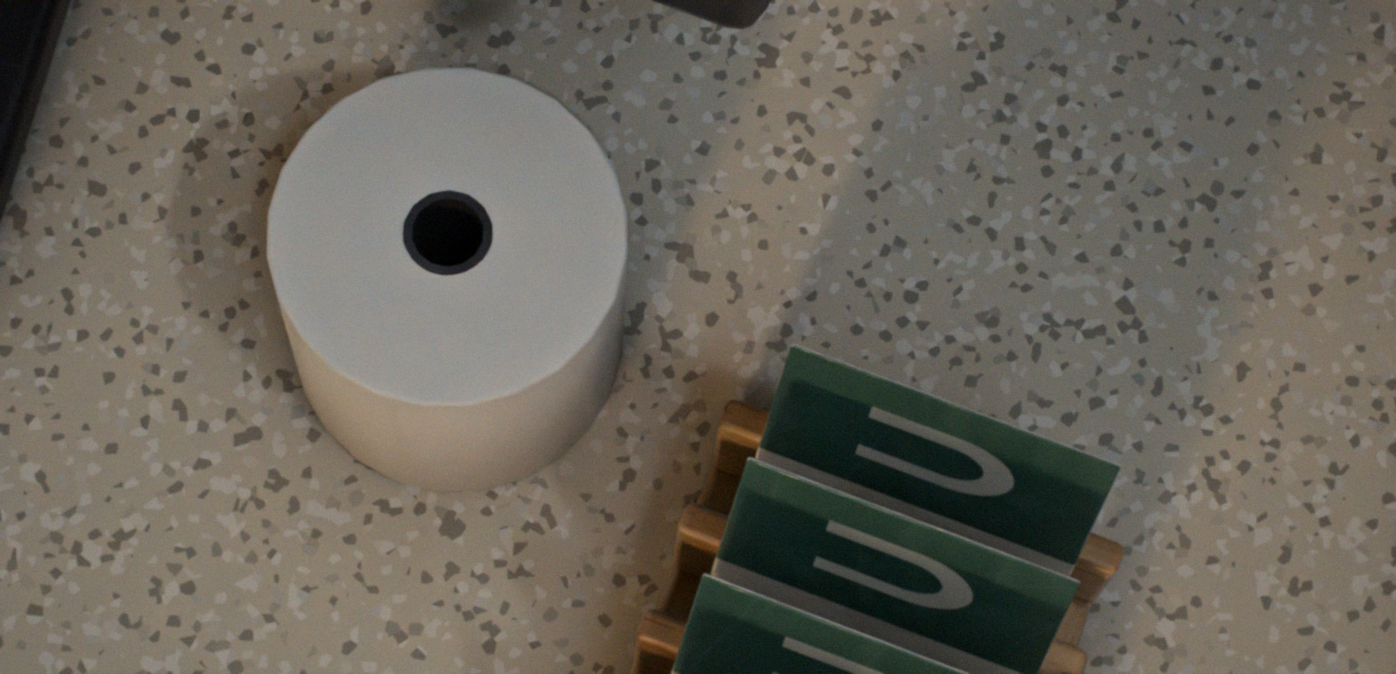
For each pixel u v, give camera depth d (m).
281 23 0.594
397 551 0.566
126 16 0.593
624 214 0.525
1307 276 0.588
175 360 0.574
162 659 0.558
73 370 0.573
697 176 0.589
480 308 0.520
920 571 0.490
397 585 0.564
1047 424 0.578
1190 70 0.599
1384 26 0.603
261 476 0.569
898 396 0.490
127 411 0.571
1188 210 0.591
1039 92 0.596
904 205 0.589
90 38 0.592
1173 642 0.567
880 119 0.594
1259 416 0.580
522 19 0.596
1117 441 0.577
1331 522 0.574
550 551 0.567
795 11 0.599
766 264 0.584
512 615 0.563
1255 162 0.594
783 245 0.586
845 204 0.588
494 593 0.564
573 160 0.528
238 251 0.581
